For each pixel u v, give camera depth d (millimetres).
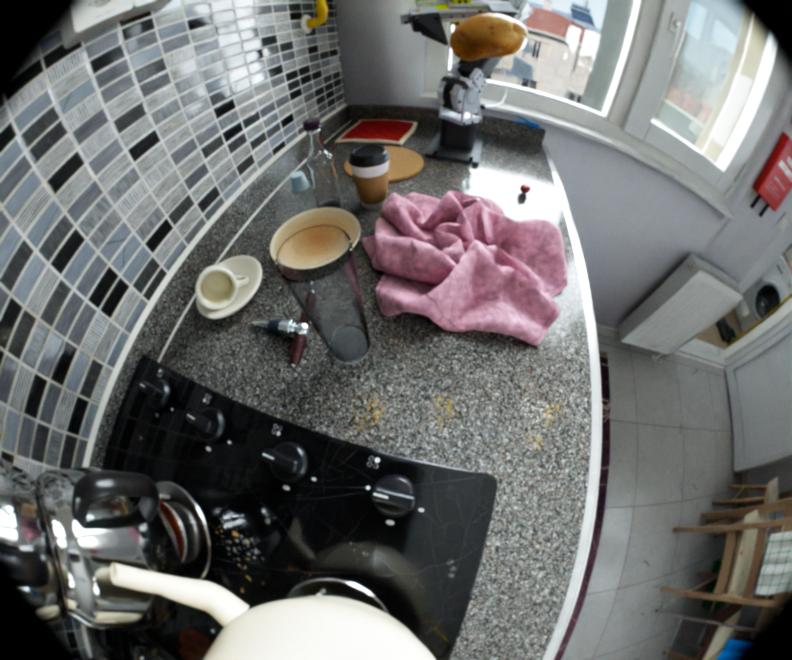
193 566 152
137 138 181
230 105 307
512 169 546
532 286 319
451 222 396
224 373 303
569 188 745
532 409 285
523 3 268
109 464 188
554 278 365
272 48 313
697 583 493
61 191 105
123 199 200
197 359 311
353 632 85
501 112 605
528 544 211
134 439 212
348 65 554
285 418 279
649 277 912
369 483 214
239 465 215
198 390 250
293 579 165
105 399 216
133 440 211
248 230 438
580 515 220
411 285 361
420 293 345
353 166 371
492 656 141
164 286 309
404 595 163
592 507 223
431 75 573
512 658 136
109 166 159
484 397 293
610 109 487
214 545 170
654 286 938
